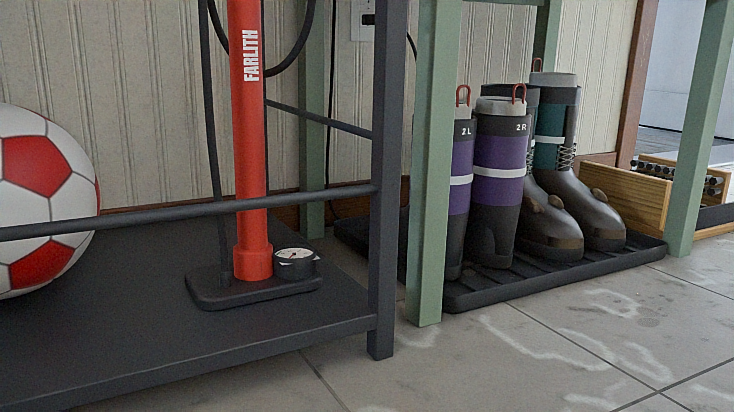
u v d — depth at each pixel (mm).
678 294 827
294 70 974
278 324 593
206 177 949
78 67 815
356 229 1057
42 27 781
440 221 684
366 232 1045
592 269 864
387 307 624
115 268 723
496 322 732
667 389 599
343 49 1009
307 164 970
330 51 998
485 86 988
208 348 545
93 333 567
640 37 1356
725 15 852
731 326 736
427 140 647
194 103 907
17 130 567
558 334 706
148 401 560
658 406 571
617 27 1335
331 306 635
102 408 548
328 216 1071
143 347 544
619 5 1318
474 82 1171
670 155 1810
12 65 776
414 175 679
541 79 1019
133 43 841
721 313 771
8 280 571
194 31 879
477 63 1162
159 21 851
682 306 789
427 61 628
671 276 890
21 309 612
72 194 593
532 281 803
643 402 577
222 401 563
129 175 888
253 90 603
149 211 480
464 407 562
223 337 565
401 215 863
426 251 685
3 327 574
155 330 575
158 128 890
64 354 529
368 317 617
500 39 1175
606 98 1381
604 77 1358
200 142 928
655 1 1349
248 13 579
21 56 778
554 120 1016
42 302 628
